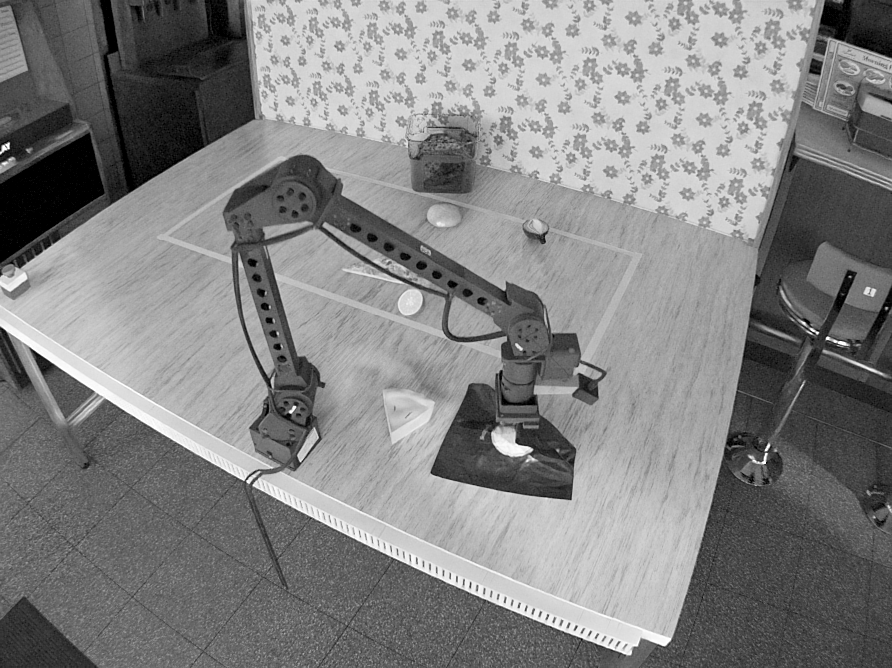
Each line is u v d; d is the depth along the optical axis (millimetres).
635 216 1866
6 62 2040
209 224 1767
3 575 1653
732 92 1553
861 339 1532
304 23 2030
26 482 1945
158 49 2703
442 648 1641
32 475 1972
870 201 1897
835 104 1824
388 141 2187
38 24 1958
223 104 2643
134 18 2490
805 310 1592
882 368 2050
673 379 1344
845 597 1703
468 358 1377
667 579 981
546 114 1863
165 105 2621
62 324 1416
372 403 1269
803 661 1551
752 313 2413
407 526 1058
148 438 2155
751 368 2535
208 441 1178
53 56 2034
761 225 1721
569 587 974
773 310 2355
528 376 1027
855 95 1773
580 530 1058
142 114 2735
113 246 1680
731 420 2312
